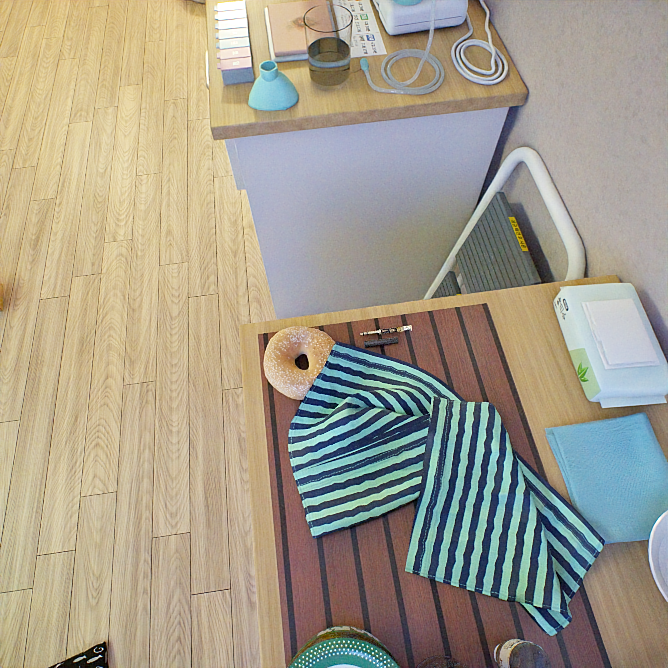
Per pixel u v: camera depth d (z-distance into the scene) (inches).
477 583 17.56
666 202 20.44
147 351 54.92
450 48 32.35
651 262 21.80
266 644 16.95
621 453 19.57
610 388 19.68
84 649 41.57
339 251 42.03
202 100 75.12
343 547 18.32
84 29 84.87
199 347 55.02
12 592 43.74
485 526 18.31
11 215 64.92
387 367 21.63
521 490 18.49
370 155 33.27
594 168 24.92
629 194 22.61
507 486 18.65
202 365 53.96
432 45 32.55
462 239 38.72
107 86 77.27
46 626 42.43
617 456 19.52
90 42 83.00
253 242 61.88
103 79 78.13
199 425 50.74
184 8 87.23
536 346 22.13
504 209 31.78
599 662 16.45
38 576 44.32
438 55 32.02
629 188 22.56
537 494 18.99
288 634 17.04
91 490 47.85
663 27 19.30
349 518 18.43
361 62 31.20
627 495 18.81
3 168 69.13
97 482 48.20
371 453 19.57
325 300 48.59
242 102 30.20
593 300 21.47
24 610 43.04
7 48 82.78
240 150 31.37
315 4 34.16
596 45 23.43
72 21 86.14
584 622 17.01
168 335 55.83
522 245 30.39
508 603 17.34
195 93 75.95
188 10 86.90
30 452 49.75
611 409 20.67
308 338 21.42
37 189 67.05
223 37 31.78
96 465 48.99
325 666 11.39
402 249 43.06
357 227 39.61
